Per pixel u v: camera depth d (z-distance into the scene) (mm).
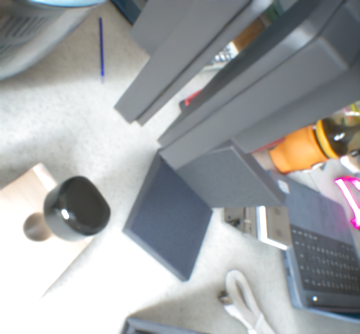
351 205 789
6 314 245
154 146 420
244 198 359
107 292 307
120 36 450
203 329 371
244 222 483
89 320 286
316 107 52
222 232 455
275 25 61
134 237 341
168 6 55
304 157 596
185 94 510
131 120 69
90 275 301
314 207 653
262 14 3416
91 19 422
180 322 352
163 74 55
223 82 57
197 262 401
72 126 344
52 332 262
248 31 3107
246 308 422
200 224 396
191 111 61
